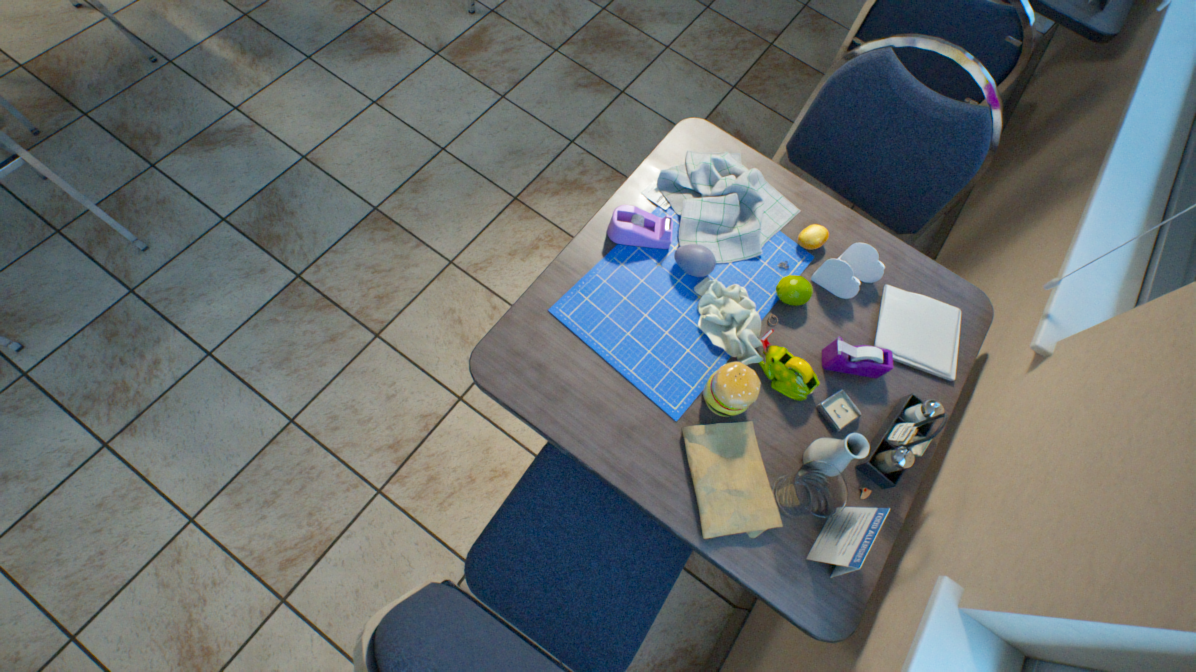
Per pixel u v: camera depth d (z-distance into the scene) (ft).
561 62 7.390
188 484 4.937
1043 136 5.657
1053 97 6.202
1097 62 5.594
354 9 7.343
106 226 5.788
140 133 6.260
